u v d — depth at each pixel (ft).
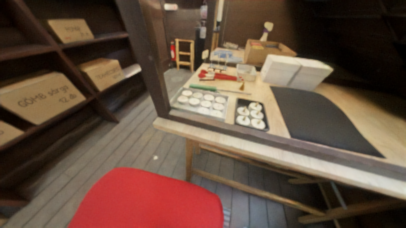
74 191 2.598
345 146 0.875
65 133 3.265
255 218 2.377
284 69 1.520
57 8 2.530
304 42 2.750
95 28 3.338
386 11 1.141
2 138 1.875
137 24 0.515
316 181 2.248
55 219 2.224
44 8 2.357
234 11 2.750
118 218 0.683
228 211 2.430
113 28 3.832
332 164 0.779
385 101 1.479
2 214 2.215
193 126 0.994
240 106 1.227
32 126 2.226
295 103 1.281
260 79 1.815
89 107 3.735
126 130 4.029
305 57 2.906
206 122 0.914
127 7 0.475
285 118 1.110
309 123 1.057
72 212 2.320
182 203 0.771
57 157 3.183
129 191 0.786
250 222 2.327
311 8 2.278
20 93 1.949
